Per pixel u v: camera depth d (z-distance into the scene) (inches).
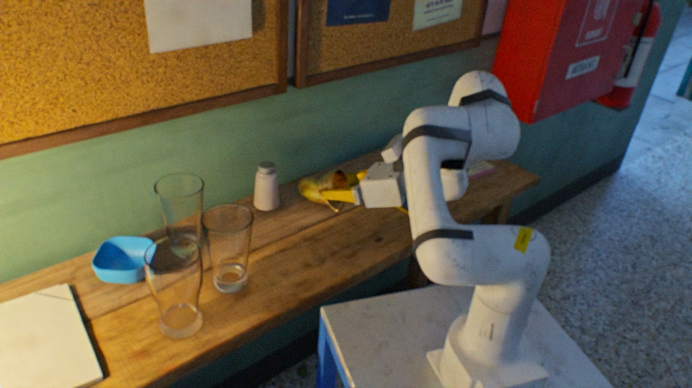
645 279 90.92
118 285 39.24
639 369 74.34
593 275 90.74
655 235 102.22
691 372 74.60
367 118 57.95
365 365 33.79
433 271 27.22
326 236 46.10
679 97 167.09
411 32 55.63
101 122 38.28
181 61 40.36
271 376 68.12
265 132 49.50
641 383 72.33
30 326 35.01
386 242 46.05
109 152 40.41
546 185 99.22
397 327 36.69
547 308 83.13
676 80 180.78
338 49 50.10
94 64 36.33
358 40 51.25
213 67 42.36
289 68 48.04
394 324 36.91
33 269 40.62
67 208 40.22
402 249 45.52
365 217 48.92
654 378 73.21
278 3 43.27
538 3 62.11
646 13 79.90
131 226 44.59
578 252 95.83
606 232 101.79
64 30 34.18
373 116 58.45
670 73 186.66
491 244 27.07
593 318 82.07
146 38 37.85
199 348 35.06
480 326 30.14
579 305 84.26
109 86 37.66
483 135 30.97
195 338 35.72
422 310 38.24
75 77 35.90
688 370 74.87
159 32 37.86
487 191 54.39
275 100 48.58
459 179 40.15
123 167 41.72
